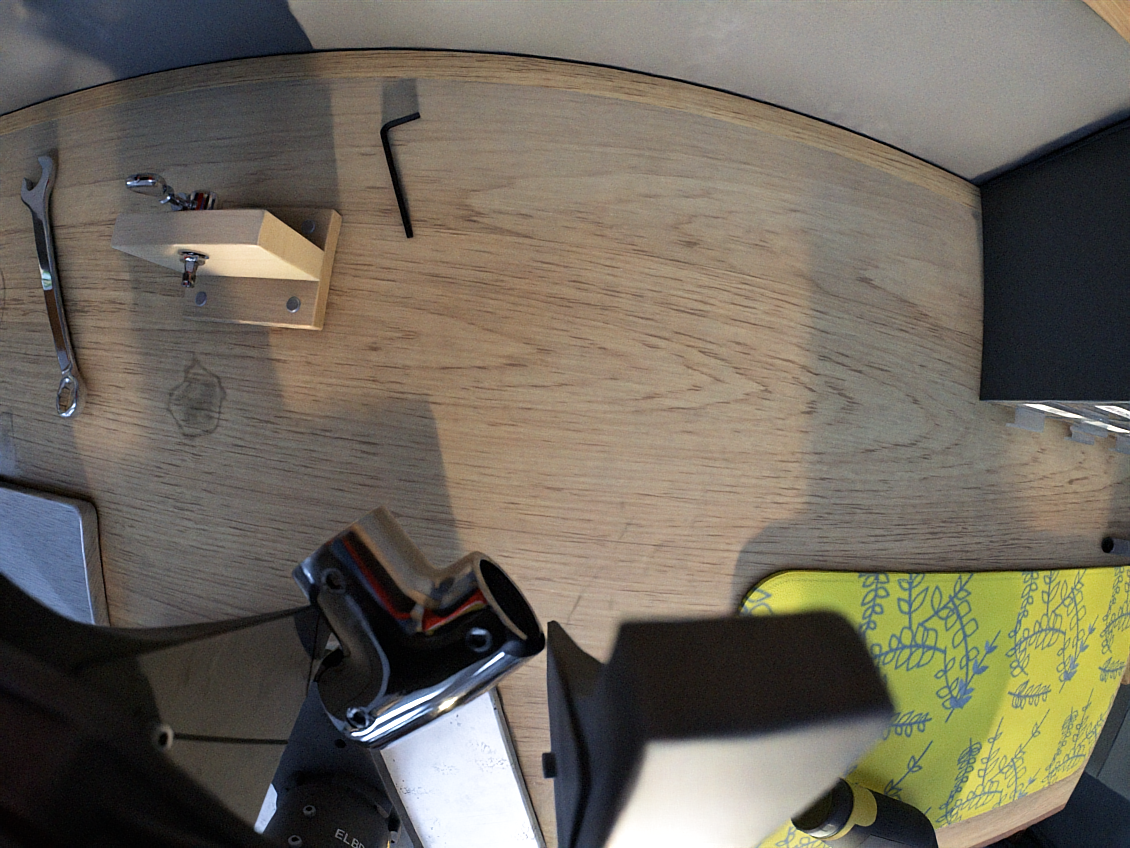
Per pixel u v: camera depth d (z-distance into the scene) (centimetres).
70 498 21.0
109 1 13.3
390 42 21.3
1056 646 26.6
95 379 21.4
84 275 20.9
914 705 25.5
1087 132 15.3
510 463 23.4
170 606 22.4
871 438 24.6
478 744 22.3
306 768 20.7
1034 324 20.8
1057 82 13.4
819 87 20.9
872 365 24.4
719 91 23.1
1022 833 110.6
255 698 9.4
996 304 23.7
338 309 22.4
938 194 24.3
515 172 22.6
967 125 19.6
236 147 21.4
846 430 24.5
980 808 27.2
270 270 19.2
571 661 9.2
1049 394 19.7
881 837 21.3
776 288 23.8
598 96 22.7
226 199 21.5
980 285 24.8
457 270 22.7
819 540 24.7
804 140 23.5
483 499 23.4
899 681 25.3
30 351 20.8
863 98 20.7
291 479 22.6
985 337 24.7
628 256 23.2
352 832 17.8
